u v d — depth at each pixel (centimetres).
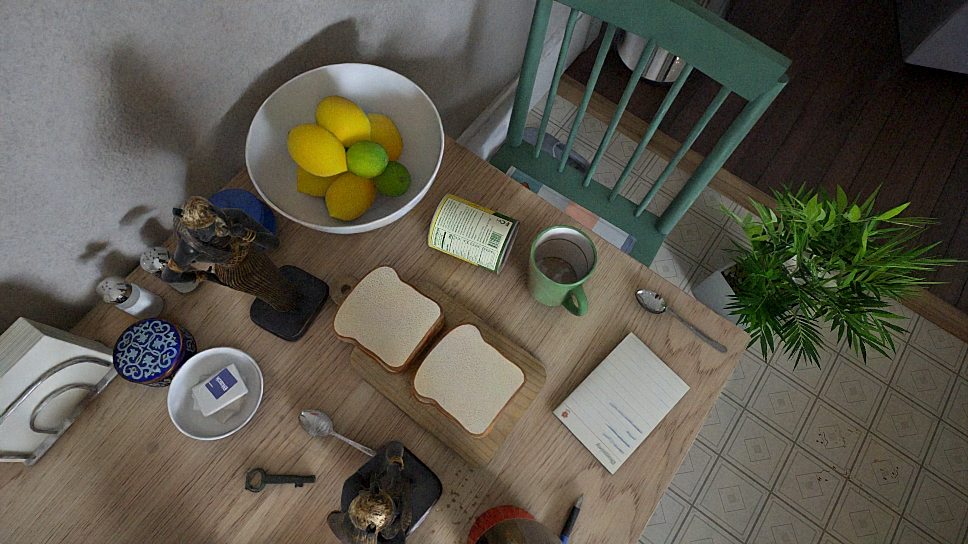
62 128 51.9
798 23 189.2
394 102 73.0
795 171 167.2
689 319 69.3
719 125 172.0
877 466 135.6
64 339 56.0
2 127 47.4
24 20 44.1
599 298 69.9
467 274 70.5
